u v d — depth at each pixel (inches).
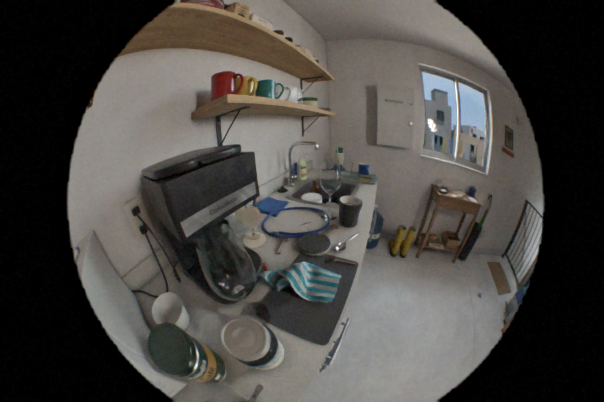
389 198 64.97
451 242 48.14
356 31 33.43
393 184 61.79
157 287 11.22
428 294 39.56
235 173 10.40
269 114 30.18
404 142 48.19
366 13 20.10
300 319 11.04
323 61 47.41
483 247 44.73
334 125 62.76
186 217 7.36
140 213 10.77
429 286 42.53
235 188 10.66
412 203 60.62
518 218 24.35
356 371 22.22
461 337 17.16
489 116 25.36
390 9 13.95
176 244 12.15
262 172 32.43
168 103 11.68
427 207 56.52
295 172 40.99
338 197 42.73
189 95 13.99
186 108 14.43
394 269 54.42
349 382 19.28
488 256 41.17
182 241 7.16
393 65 39.72
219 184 9.31
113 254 7.15
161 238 14.54
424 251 60.02
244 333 6.18
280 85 20.13
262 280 15.07
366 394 14.28
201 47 10.89
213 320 9.98
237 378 5.35
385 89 42.65
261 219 25.96
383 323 34.95
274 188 36.28
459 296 32.46
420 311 34.63
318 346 8.72
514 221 27.13
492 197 36.41
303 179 42.67
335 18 26.45
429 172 52.03
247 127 25.84
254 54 18.48
